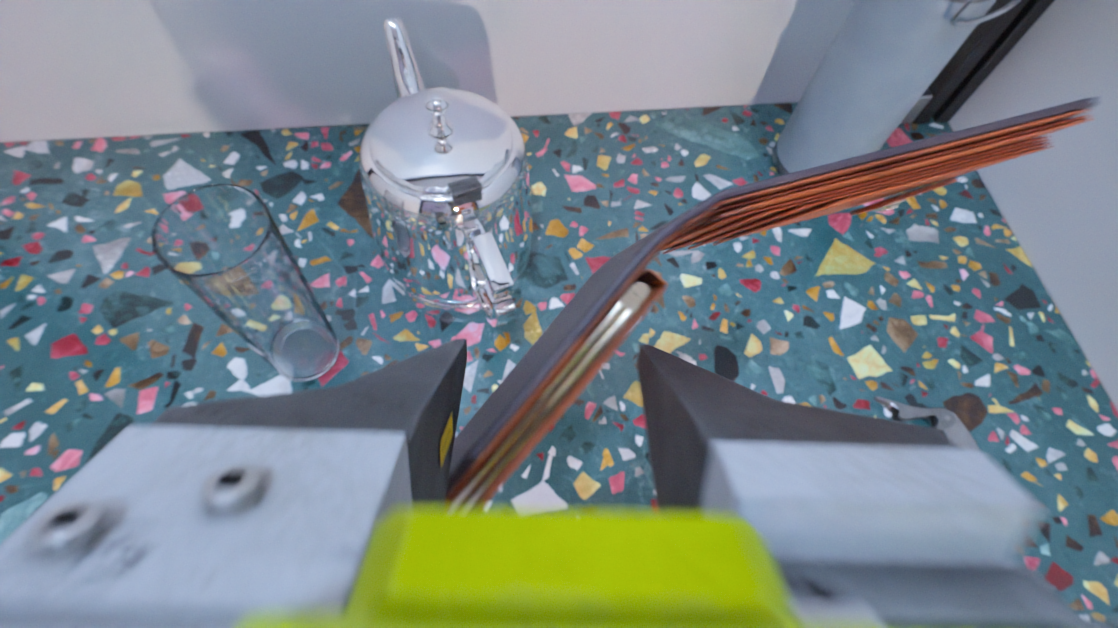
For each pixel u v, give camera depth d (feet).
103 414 1.368
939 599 0.232
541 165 1.795
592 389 1.473
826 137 1.594
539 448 1.396
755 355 1.545
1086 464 1.464
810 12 1.680
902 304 1.646
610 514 0.168
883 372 1.545
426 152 1.183
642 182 1.789
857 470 0.250
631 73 1.789
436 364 0.383
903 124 1.976
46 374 1.403
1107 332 1.543
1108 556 1.364
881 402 1.489
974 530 0.241
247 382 1.425
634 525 0.164
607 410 1.450
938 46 1.306
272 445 0.250
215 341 1.468
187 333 1.473
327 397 0.309
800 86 1.929
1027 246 1.745
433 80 1.715
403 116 1.228
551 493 1.350
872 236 1.750
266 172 1.718
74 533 0.193
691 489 0.298
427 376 0.354
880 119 1.497
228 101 1.685
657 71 1.795
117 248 1.571
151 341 1.458
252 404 0.294
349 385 0.331
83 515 0.199
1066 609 0.230
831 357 1.556
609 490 1.361
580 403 1.454
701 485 0.281
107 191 1.653
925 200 1.827
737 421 0.295
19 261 1.535
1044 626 0.227
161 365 1.431
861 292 1.656
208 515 0.214
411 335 1.509
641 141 1.866
